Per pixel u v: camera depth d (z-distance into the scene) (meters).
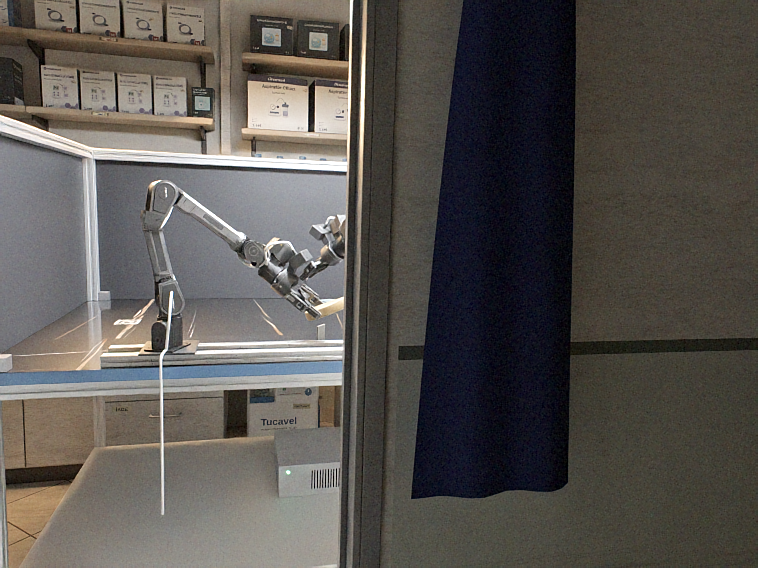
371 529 0.885
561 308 0.843
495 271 0.807
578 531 0.979
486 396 0.826
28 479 2.613
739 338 1.001
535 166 0.800
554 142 0.802
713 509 1.038
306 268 1.917
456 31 0.818
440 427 0.829
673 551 1.030
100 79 2.775
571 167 0.826
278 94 2.899
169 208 1.449
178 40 2.811
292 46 2.907
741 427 1.027
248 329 1.938
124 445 2.485
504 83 0.775
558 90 0.795
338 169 2.549
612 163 0.901
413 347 0.867
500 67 0.770
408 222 0.839
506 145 0.789
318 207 2.591
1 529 1.443
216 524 1.897
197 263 2.503
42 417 2.534
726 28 0.914
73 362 1.488
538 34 0.776
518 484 0.869
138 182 2.406
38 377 1.404
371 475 0.873
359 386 0.850
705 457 1.018
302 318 2.156
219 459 2.375
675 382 0.983
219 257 2.521
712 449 1.019
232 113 3.097
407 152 0.825
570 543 0.978
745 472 1.043
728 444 1.026
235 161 2.453
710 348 0.990
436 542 0.920
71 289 2.169
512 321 0.830
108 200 2.389
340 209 2.615
